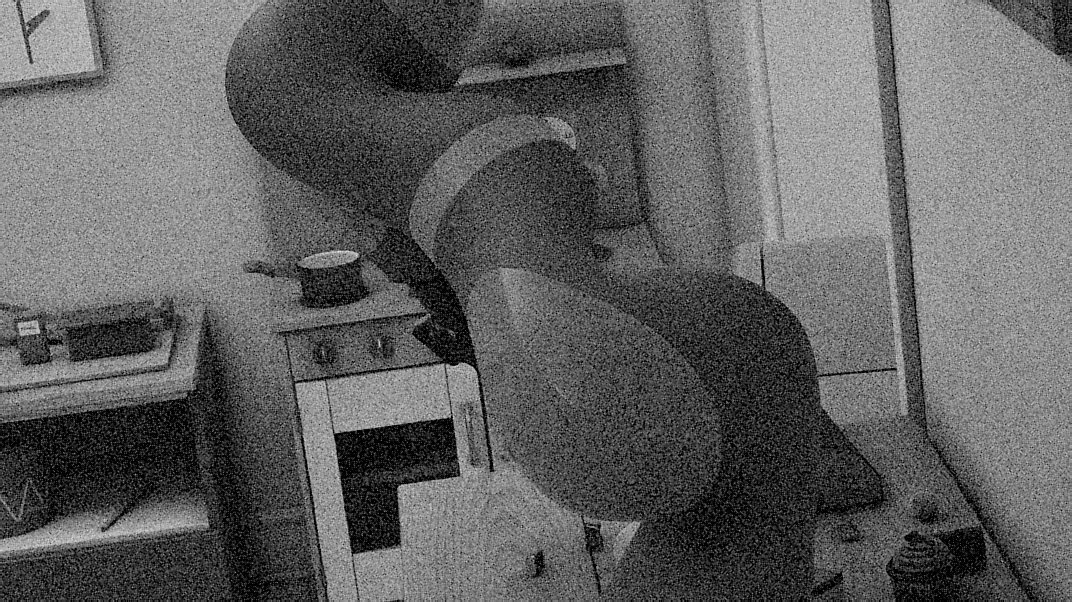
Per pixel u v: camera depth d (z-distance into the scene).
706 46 4.785
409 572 2.787
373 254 2.668
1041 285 2.392
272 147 2.206
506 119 2.125
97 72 4.705
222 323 4.864
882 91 2.978
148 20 4.713
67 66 4.699
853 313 3.459
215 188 4.798
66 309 4.840
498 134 2.112
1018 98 2.381
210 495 4.508
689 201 4.857
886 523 2.755
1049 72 2.251
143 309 4.530
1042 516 2.521
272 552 4.965
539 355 1.972
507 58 4.657
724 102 4.666
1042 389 2.446
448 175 2.105
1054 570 2.501
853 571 2.649
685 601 2.037
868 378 3.422
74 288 4.830
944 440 2.981
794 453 2.035
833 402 3.416
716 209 4.864
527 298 2.005
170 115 4.759
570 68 4.642
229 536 4.659
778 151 4.063
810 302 3.474
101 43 4.718
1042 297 2.394
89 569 4.505
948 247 2.803
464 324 2.761
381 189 2.151
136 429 4.871
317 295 4.562
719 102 4.744
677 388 1.953
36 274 4.820
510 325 2.002
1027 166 2.382
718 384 1.966
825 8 4.010
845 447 2.791
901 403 3.101
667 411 1.948
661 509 1.992
